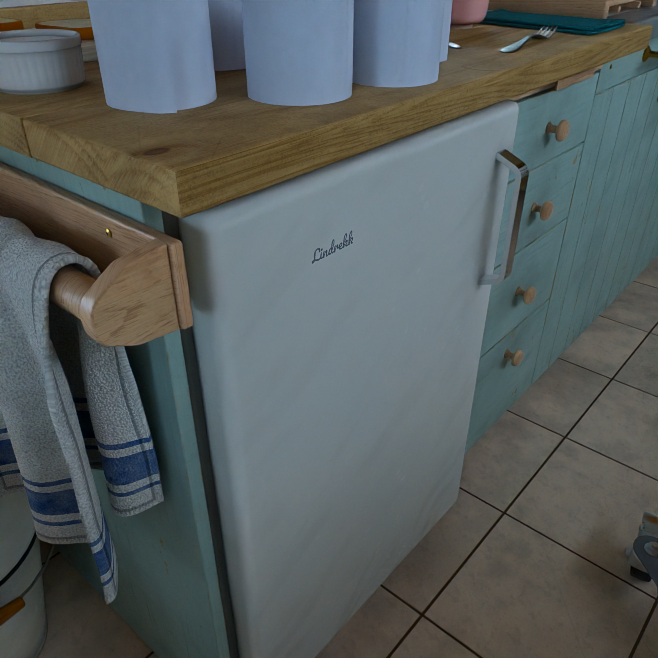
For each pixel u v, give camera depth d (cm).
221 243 50.7
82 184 53.1
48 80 59.5
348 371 73.2
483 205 84.8
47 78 59.3
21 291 50.0
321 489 78.6
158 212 49.7
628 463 141.0
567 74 83.1
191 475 64.5
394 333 78.5
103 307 43.5
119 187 46.5
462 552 120.9
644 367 171.8
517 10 120.8
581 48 83.7
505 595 113.1
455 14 95.8
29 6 88.8
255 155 46.0
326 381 70.3
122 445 60.8
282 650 86.6
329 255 62.3
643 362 173.8
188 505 67.2
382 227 67.8
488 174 82.6
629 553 115.4
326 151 51.8
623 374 169.1
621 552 120.9
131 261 44.2
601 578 116.1
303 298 61.6
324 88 55.8
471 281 90.8
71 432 53.7
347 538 89.8
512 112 81.7
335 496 82.2
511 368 132.2
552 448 145.0
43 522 70.7
